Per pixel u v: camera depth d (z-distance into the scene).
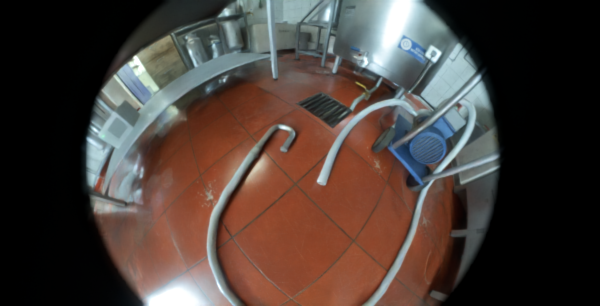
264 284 0.224
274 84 0.756
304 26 1.202
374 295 0.160
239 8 0.643
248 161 0.398
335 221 0.335
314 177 0.410
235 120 0.551
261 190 0.383
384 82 1.121
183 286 0.145
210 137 0.497
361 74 1.106
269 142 0.480
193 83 0.427
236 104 0.628
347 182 0.401
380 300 0.146
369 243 0.287
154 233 0.227
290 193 0.381
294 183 0.398
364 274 0.228
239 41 1.066
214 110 0.611
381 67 0.464
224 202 0.329
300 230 0.323
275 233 0.316
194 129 0.532
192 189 0.364
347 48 0.545
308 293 0.209
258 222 0.330
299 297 0.201
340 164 0.437
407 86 0.454
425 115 0.272
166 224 0.269
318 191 0.386
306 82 0.784
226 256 0.261
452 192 0.328
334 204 0.363
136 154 0.440
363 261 0.255
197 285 0.171
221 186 0.381
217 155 0.446
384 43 0.317
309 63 1.121
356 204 0.361
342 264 0.259
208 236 0.261
